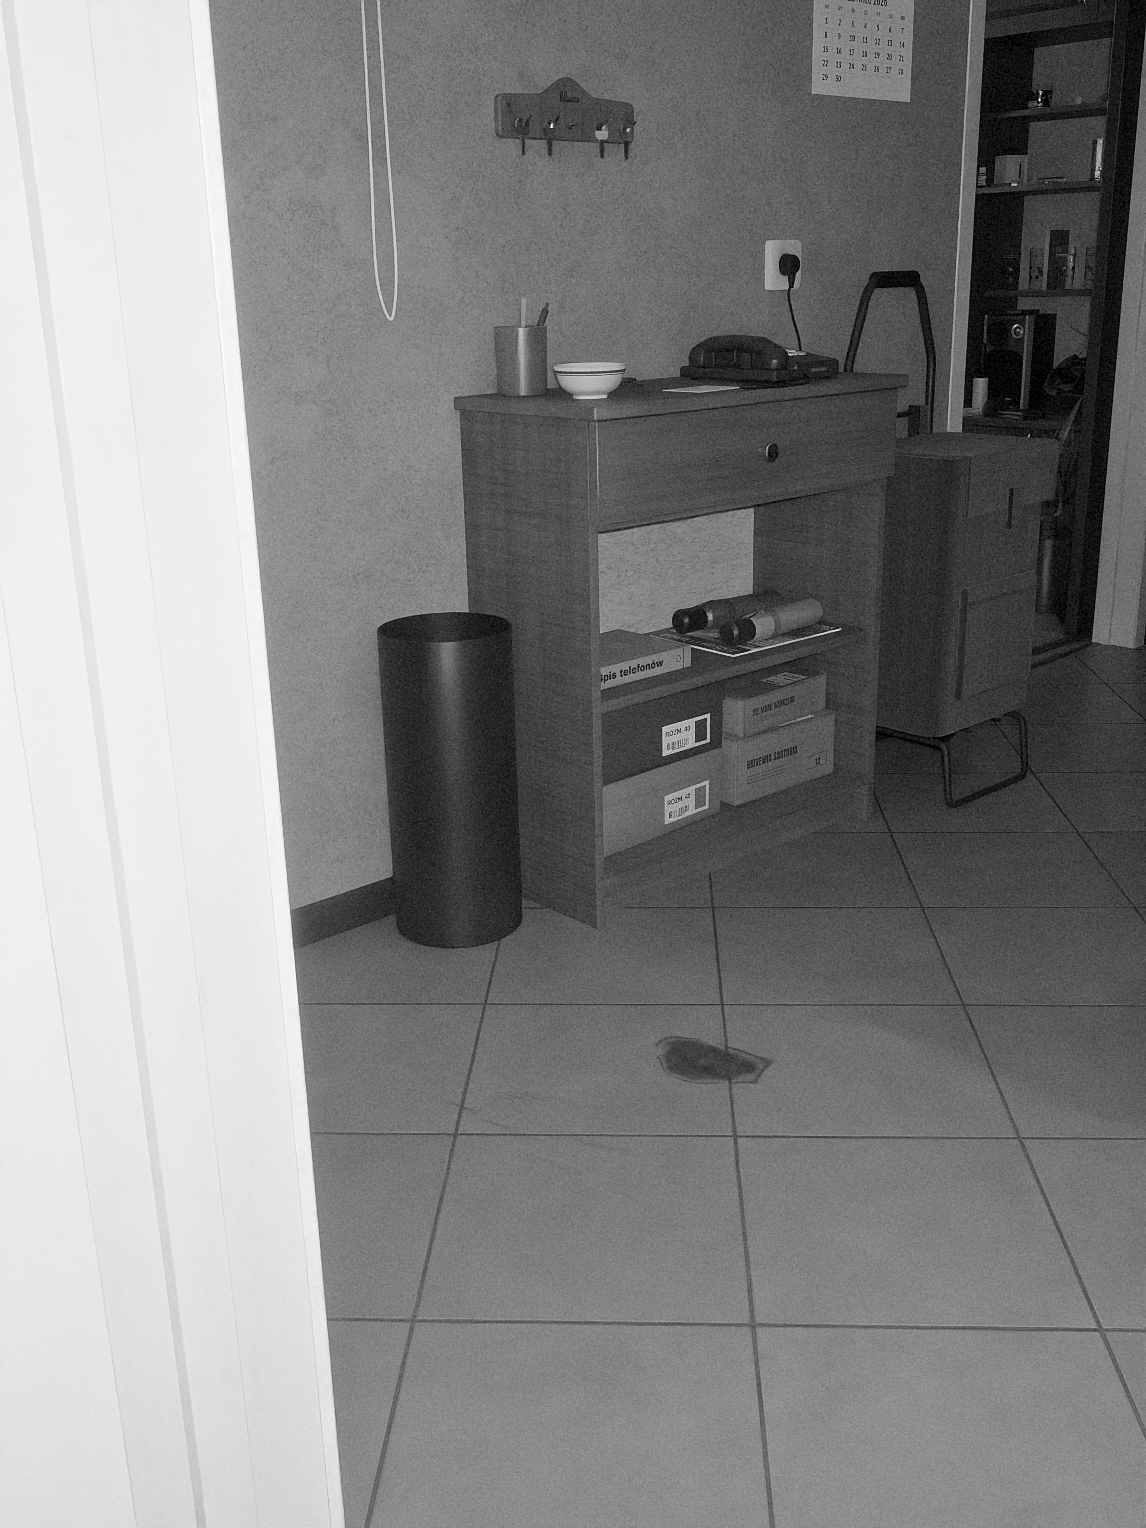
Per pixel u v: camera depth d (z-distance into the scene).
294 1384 0.769
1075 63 4.740
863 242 2.848
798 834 2.681
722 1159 1.722
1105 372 3.849
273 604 2.147
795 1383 1.375
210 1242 0.698
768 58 2.574
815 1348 1.418
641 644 2.442
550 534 2.201
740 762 2.573
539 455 2.179
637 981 2.158
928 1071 1.899
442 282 2.223
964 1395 1.355
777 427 2.333
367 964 2.231
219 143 0.604
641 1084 1.885
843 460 2.461
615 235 2.429
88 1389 0.629
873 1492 1.251
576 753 2.271
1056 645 3.969
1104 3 4.262
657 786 2.428
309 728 2.235
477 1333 1.449
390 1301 1.497
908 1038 1.981
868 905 2.395
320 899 2.318
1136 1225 1.587
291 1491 0.784
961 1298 1.482
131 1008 0.653
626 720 2.348
